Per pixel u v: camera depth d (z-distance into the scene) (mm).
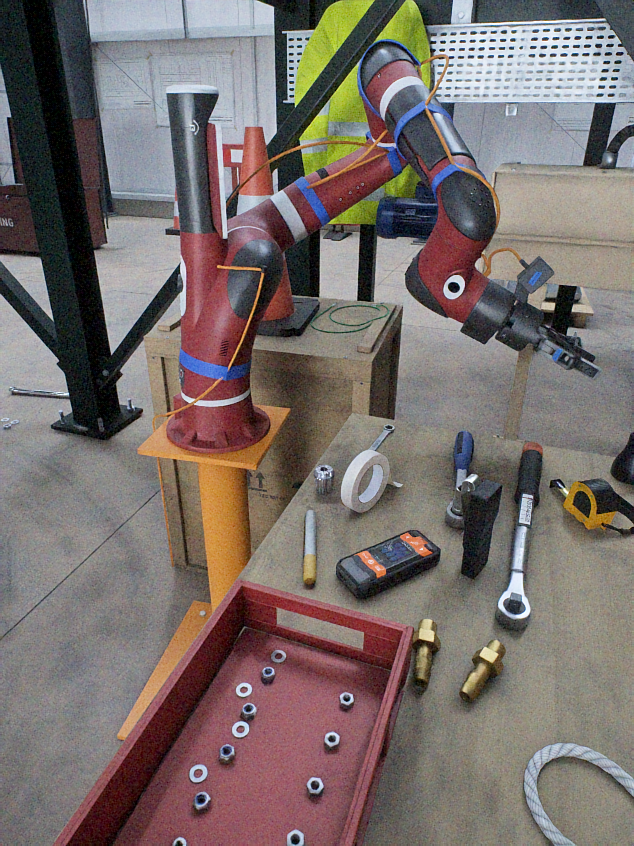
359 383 1445
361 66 1064
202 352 1055
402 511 881
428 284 947
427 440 1073
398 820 495
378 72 1023
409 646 574
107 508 2217
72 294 2451
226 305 1018
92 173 6229
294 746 540
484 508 698
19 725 1431
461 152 892
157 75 7653
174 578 1886
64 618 1734
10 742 1392
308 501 902
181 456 1105
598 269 1999
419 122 932
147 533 2087
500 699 598
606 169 1989
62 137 2313
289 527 845
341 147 2373
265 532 1772
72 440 2675
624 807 506
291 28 2346
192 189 955
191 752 535
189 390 1104
